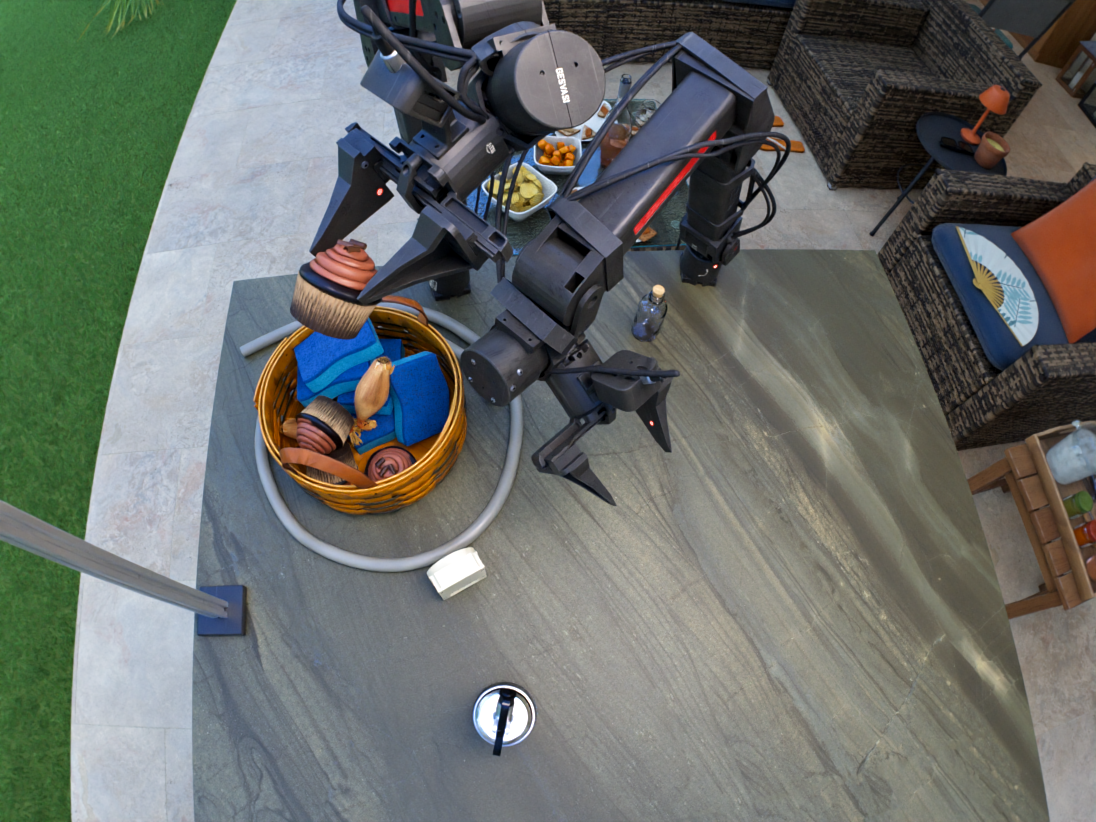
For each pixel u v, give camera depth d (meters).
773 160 2.406
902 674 0.679
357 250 0.419
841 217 2.287
